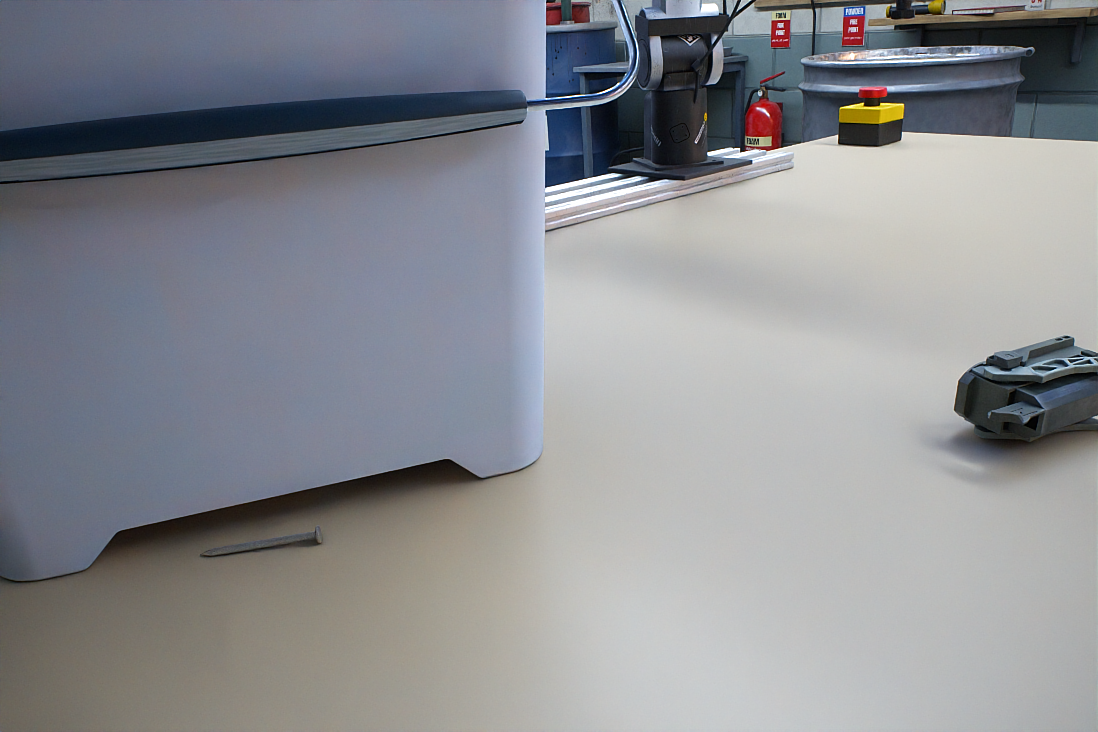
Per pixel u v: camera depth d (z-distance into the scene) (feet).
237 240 1.136
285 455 1.281
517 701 0.956
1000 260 2.386
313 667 1.028
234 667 1.037
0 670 1.058
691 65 3.437
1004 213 2.879
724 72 13.630
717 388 1.706
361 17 1.082
